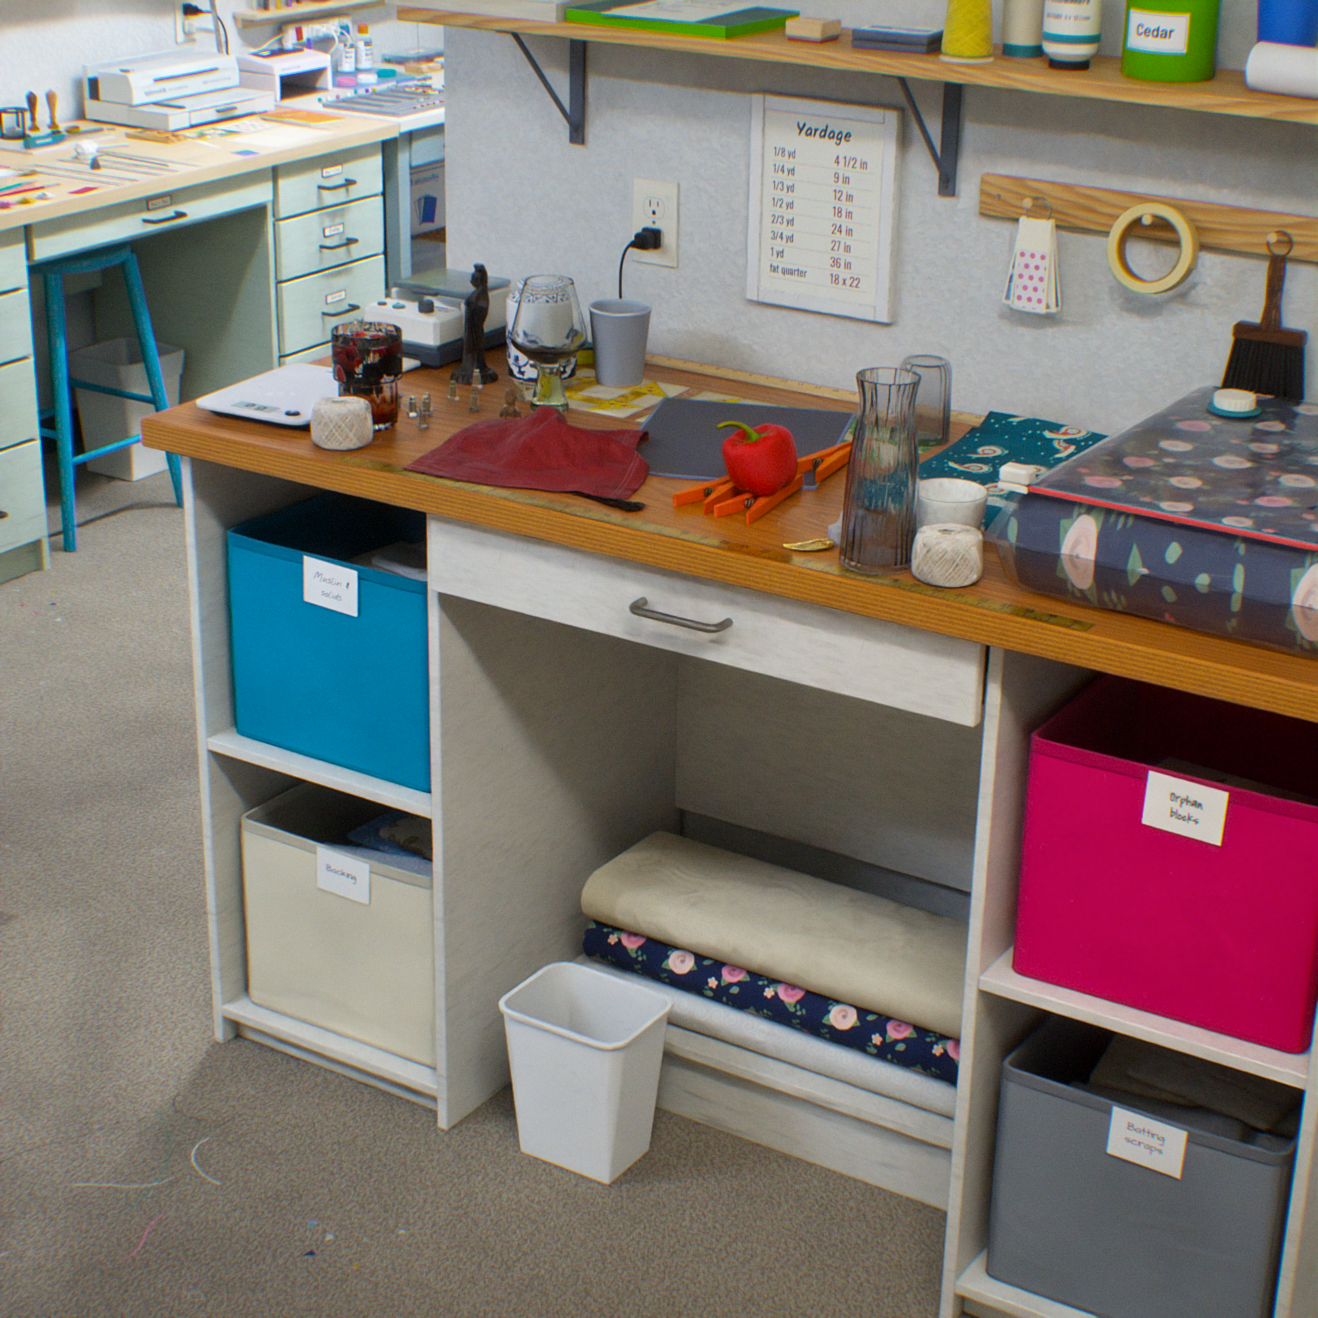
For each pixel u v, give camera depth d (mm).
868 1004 3048
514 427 2971
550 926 3331
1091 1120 2707
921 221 3092
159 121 5557
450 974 3145
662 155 3266
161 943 3668
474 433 2974
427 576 3230
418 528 3399
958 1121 2767
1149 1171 2688
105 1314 2852
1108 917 2614
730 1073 3194
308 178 5523
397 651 3045
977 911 2665
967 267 3078
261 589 3139
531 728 3182
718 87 3189
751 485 2741
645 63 3236
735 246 3249
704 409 3114
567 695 3239
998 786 2619
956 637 2517
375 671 3078
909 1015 3017
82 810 4077
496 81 3371
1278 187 2834
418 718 3060
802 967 3086
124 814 4067
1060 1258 2789
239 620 3178
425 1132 3216
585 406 3127
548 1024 3048
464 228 3478
